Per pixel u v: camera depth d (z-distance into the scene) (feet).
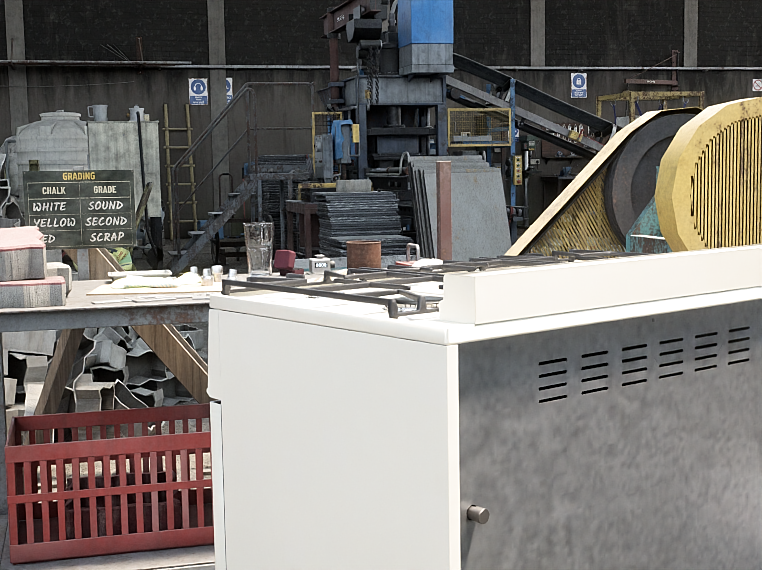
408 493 5.175
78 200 10.775
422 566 5.140
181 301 8.995
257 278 6.445
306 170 42.719
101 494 9.344
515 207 31.153
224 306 6.261
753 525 6.588
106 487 9.352
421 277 6.286
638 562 5.952
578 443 5.597
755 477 6.568
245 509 6.255
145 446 9.396
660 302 5.794
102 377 16.587
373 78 37.423
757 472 6.577
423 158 30.119
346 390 5.470
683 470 6.140
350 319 5.407
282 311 5.837
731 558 6.473
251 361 6.093
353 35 34.435
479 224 28.872
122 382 16.601
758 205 11.840
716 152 11.663
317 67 62.717
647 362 5.887
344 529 5.570
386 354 5.217
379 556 5.375
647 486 5.957
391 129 37.954
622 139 13.148
